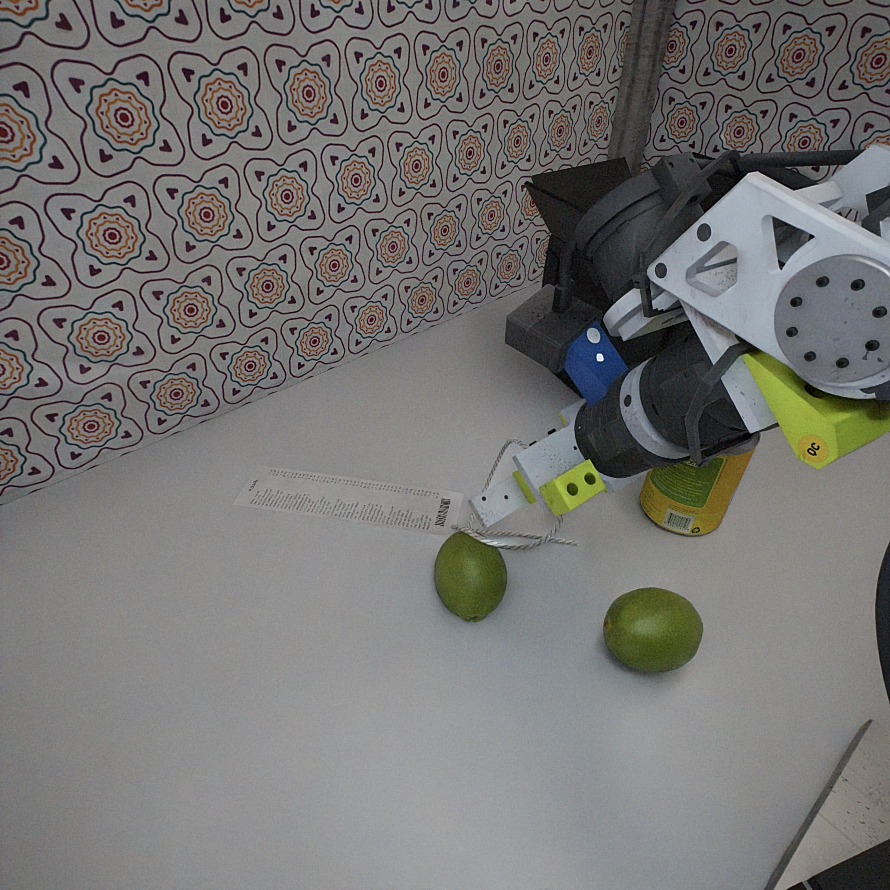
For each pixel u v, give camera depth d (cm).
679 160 26.1
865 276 17.2
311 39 53.1
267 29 50.4
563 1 69.5
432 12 59.4
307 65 54.0
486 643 43.7
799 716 39.5
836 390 20.0
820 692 40.7
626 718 39.4
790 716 39.5
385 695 40.7
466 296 83.9
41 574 49.3
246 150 54.1
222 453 61.2
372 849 33.8
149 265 53.5
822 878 30.7
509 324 33.6
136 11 44.2
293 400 68.6
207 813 35.3
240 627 45.1
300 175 58.6
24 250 46.9
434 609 46.1
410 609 46.1
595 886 32.4
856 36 64.6
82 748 38.4
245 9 48.7
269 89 52.8
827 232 18.0
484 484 57.1
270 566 49.6
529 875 32.8
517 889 32.3
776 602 46.3
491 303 87.7
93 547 51.5
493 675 41.8
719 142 79.6
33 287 48.6
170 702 40.6
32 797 36.3
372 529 52.7
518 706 40.0
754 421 23.8
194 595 47.4
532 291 90.7
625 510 54.2
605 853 33.5
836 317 18.3
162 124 48.8
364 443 62.2
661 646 38.1
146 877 33.0
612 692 40.7
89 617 46.0
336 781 36.5
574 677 41.6
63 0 41.5
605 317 29.0
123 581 48.6
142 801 35.9
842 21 65.0
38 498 56.3
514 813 35.1
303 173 58.7
